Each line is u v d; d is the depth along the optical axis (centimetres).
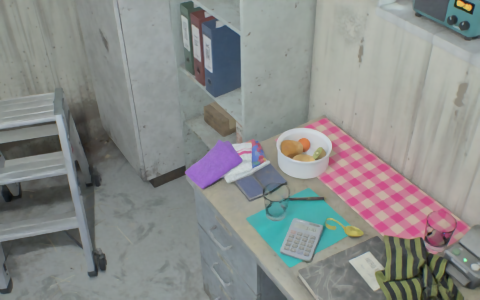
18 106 232.3
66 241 272.7
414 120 180.2
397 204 182.9
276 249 168.8
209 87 233.8
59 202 294.4
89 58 298.4
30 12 275.5
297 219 175.7
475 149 162.5
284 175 195.5
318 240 170.2
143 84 259.3
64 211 289.1
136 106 263.9
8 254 266.9
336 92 211.3
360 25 186.0
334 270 158.6
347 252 163.7
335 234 173.1
